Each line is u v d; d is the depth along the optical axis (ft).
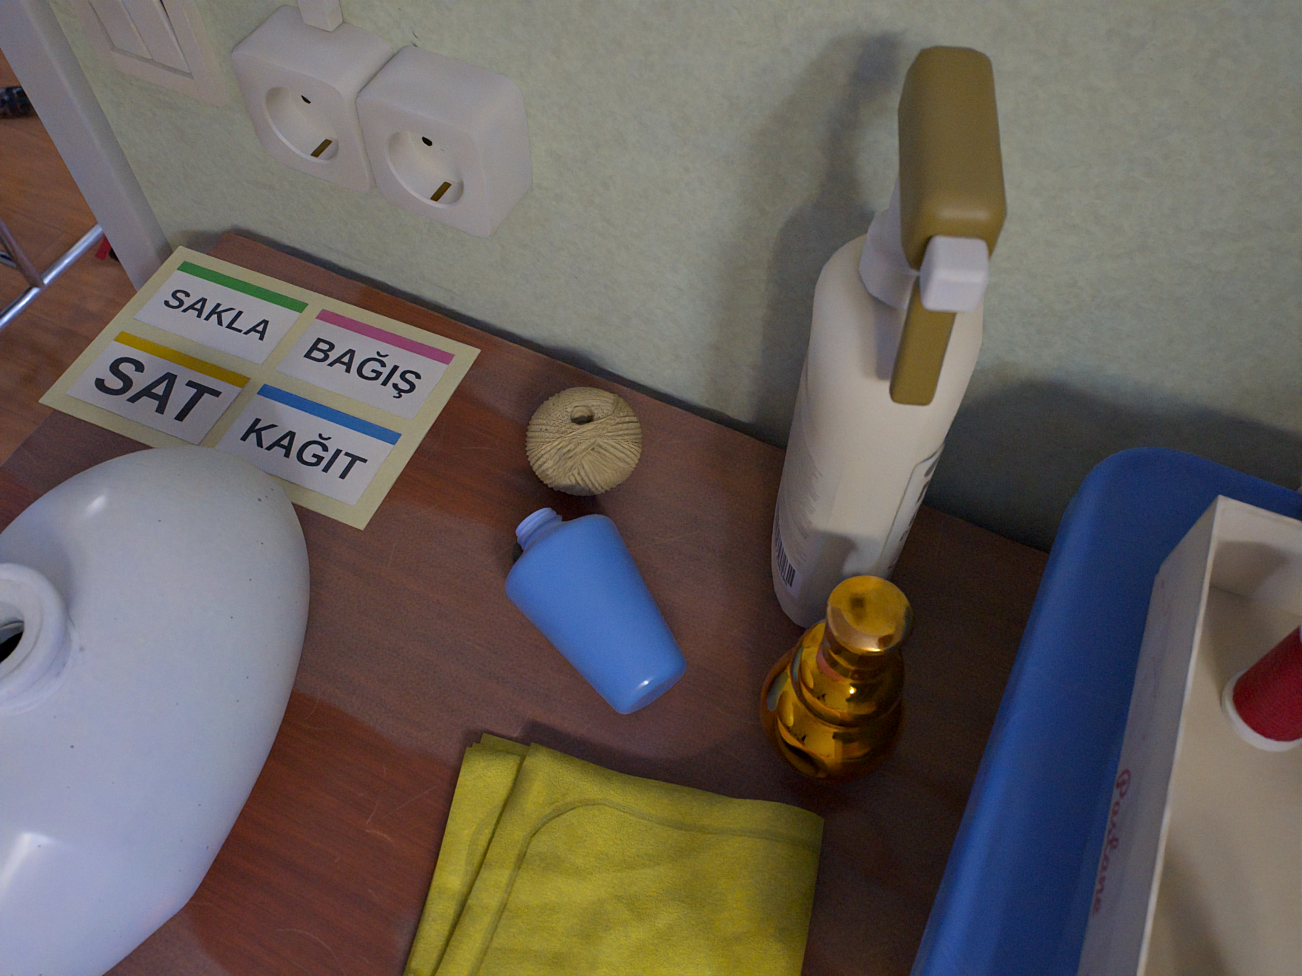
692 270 1.771
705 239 1.702
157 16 1.831
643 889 1.461
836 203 1.528
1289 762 1.112
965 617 1.750
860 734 1.472
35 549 1.318
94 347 2.039
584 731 1.646
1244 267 1.319
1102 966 0.953
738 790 1.598
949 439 1.806
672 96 1.513
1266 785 1.100
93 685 1.247
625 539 1.825
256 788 1.598
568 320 2.033
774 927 1.409
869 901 1.515
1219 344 1.421
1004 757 1.118
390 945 1.483
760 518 1.848
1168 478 1.310
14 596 1.213
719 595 1.770
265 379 2.000
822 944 1.485
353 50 1.656
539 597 1.602
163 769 1.272
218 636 1.345
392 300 2.110
